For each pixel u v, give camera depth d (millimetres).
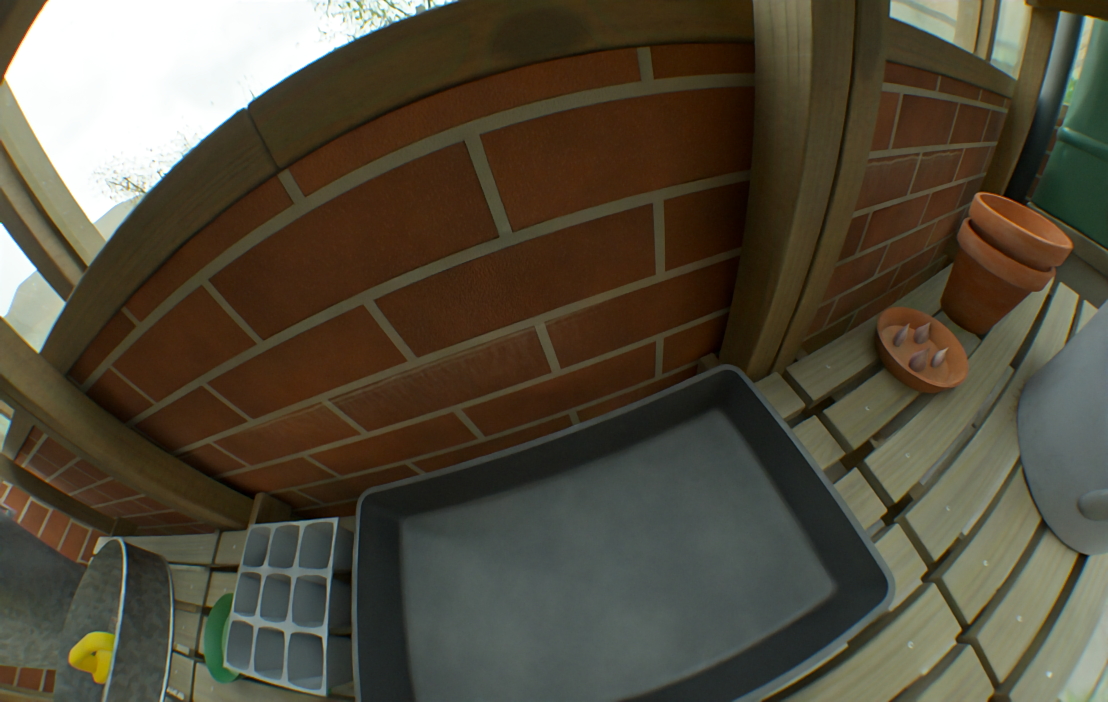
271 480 313
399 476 365
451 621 173
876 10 72
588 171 180
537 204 186
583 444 236
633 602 166
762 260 202
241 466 279
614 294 252
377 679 118
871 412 205
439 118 138
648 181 193
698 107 163
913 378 192
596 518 218
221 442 243
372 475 350
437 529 233
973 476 123
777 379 263
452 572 203
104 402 151
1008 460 109
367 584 167
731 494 203
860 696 70
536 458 232
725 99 161
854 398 221
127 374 150
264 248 149
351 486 360
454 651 156
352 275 181
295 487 336
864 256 320
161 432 205
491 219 185
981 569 77
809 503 158
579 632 158
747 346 258
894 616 97
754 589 149
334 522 201
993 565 72
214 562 216
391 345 227
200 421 215
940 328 208
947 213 323
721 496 204
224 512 245
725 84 154
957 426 156
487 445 358
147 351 149
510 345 260
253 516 280
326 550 208
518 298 230
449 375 265
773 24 101
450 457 358
